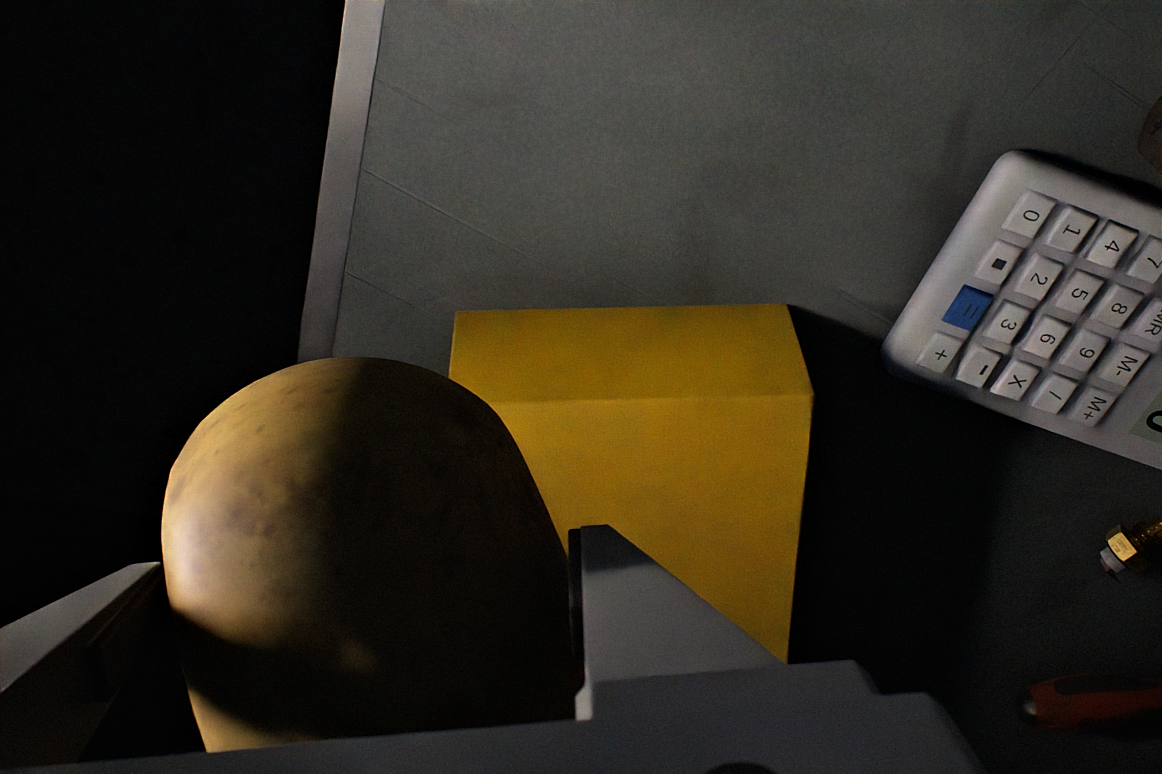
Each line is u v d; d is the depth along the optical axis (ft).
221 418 0.640
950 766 0.314
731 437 1.532
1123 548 1.867
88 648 0.559
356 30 1.458
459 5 1.448
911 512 1.885
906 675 2.075
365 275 1.636
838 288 1.669
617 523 1.601
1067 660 2.066
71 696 0.540
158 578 0.639
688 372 1.544
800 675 0.402
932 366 1.680
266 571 0.573
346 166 1.549
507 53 1.480
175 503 0.611
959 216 1.616
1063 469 1.848
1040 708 2.030
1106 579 1.970
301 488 0.583
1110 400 1.703
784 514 1.601
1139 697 2.022
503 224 1.602
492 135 1.536
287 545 0.574
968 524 1.901
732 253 1.635
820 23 1.473
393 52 1.476
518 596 0.615
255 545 0.577
